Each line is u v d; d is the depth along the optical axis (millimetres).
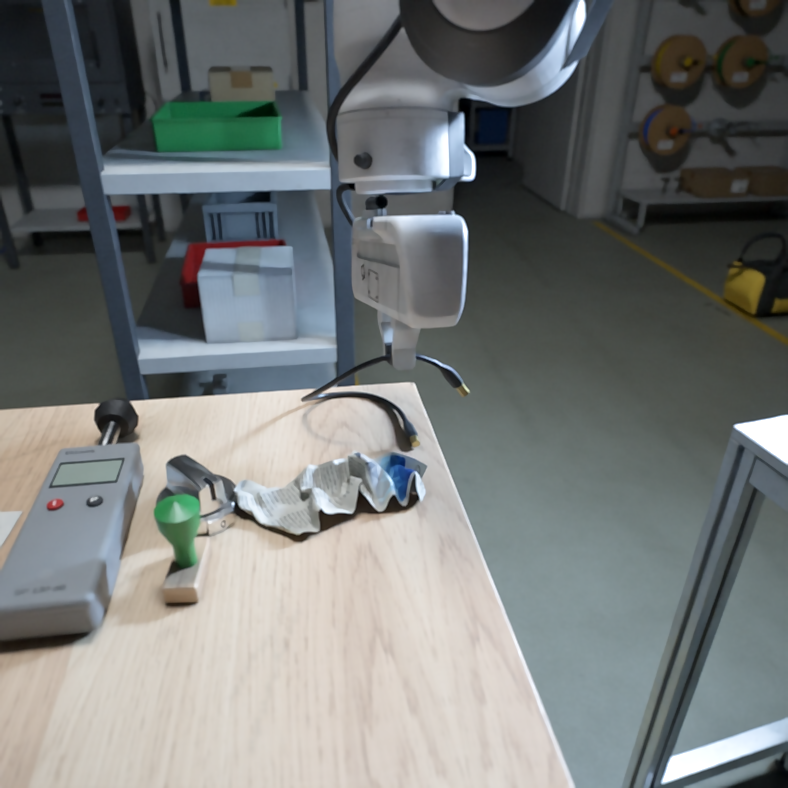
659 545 1784
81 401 2428
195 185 1125
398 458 542
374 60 447
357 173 481
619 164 4509
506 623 409
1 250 3993
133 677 373
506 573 1689
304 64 2364
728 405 2442
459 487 1999
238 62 3348
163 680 372
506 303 3309
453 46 367
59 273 3642
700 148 4638
